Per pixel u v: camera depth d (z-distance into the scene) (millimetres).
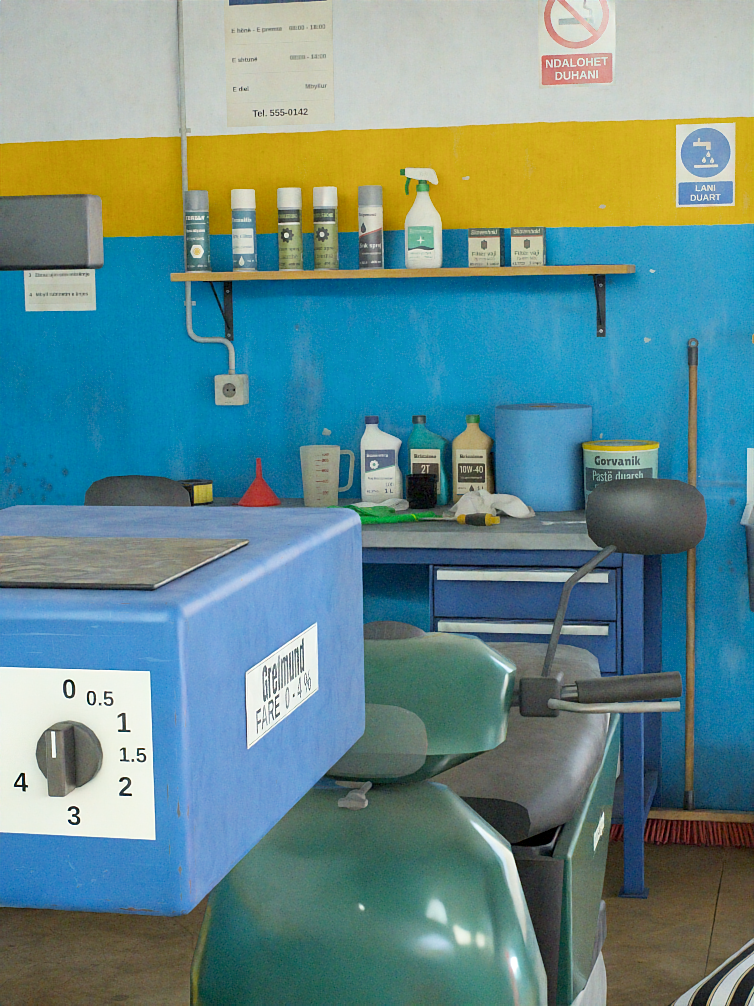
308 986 2175
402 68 5138
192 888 1142
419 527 4682
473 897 2147
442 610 4662
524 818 2756
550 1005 2796
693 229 5020
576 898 2830
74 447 5474
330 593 1453
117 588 1164
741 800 5171
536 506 4936
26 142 5397
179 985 4117
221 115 5263
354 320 5249
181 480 5283
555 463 4921
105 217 5372
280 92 5217
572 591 4586
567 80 5044
